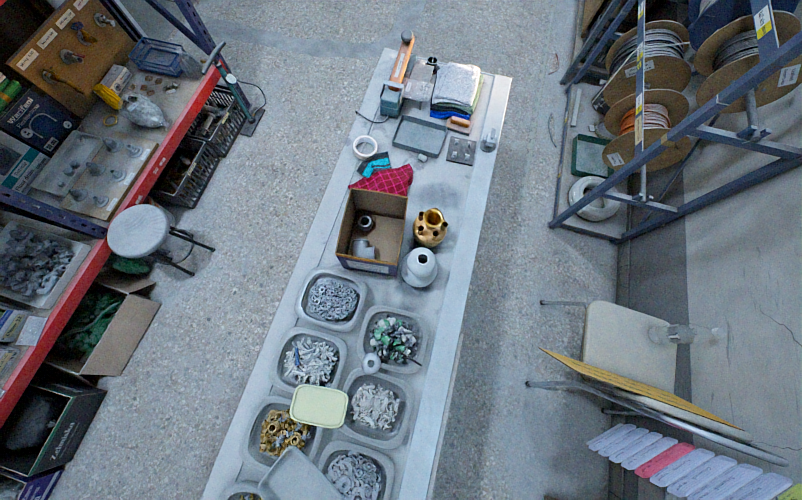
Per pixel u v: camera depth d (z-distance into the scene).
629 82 1.789
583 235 2.038
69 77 1.610
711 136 1.114
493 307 1.863
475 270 1.936
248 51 2.481
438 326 1.038
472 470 1.583
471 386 1.714
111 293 1.811
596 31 2.052
